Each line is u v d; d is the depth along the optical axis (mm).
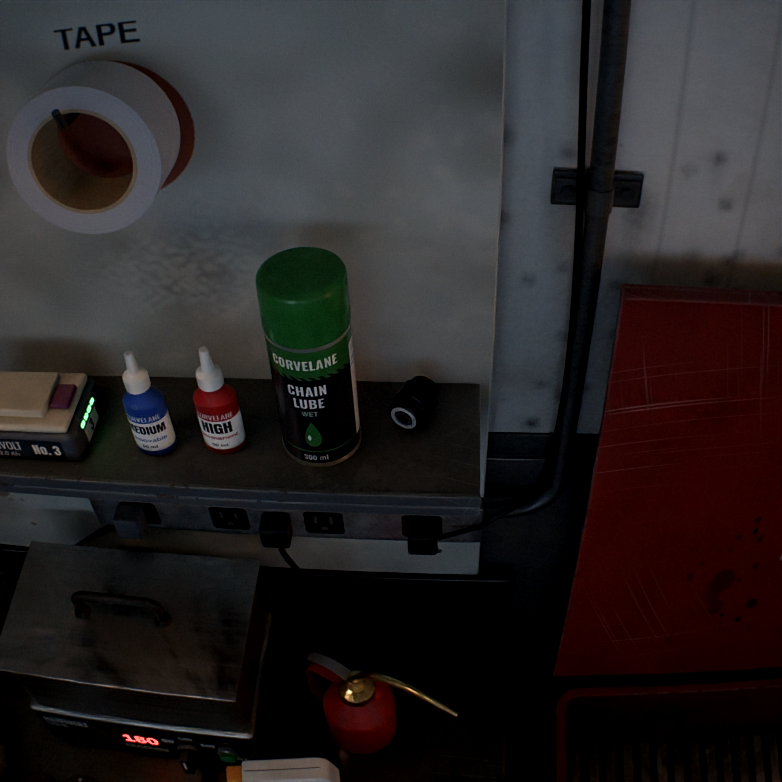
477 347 759
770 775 1060
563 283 746
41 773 926
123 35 567
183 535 993
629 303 689
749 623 950
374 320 745
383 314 740
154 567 911
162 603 879
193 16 556
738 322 692
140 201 580
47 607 874
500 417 868
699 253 711
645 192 674
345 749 954
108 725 890
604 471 806
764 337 699
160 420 714
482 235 676
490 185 644
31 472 730
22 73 588
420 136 618
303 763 731
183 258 709
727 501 823
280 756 954
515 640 1185
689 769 1085
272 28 562
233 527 942
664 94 610
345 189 654
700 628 958
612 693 1015
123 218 590
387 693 930
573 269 708
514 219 703
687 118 623
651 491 819
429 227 675
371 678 851
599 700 1025
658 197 676
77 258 714
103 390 799
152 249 704
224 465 732
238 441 734
